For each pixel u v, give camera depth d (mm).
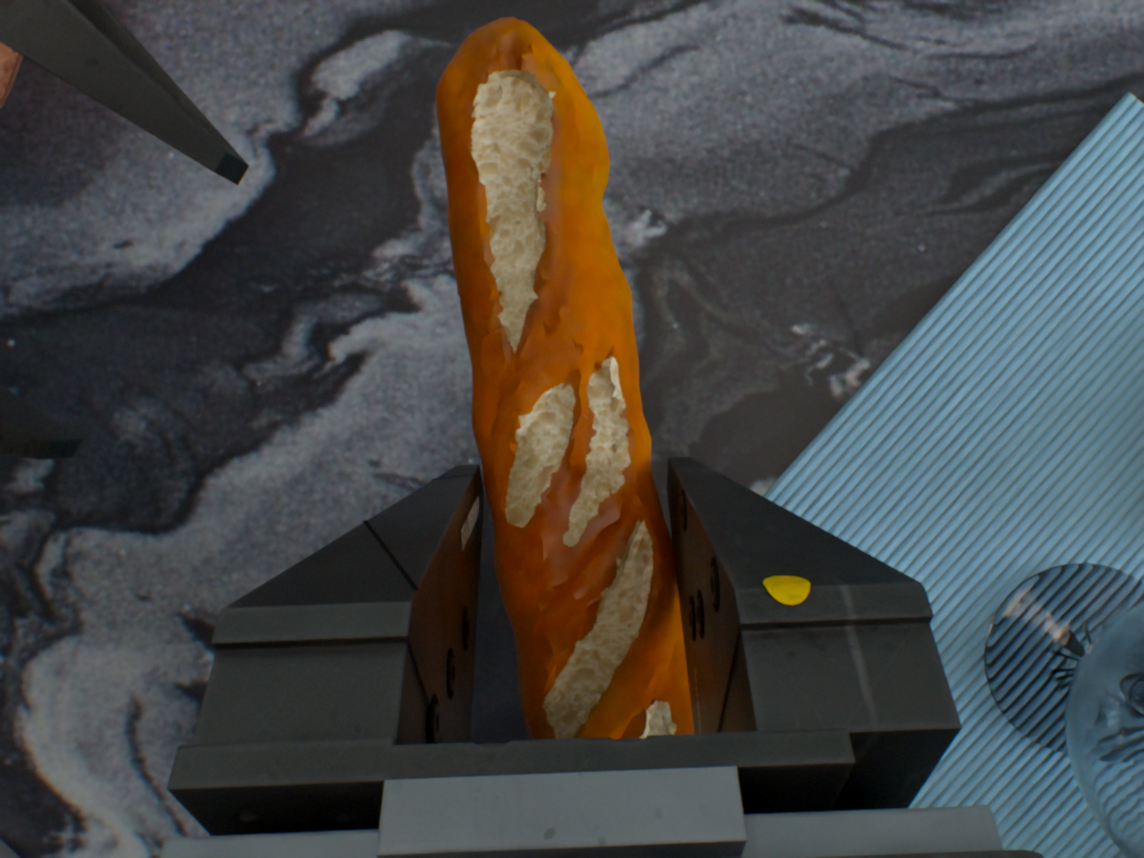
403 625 120
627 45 360
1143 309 347
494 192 200
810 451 354
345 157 367
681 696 199
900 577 125
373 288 367
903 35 354
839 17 356
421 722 129
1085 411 348
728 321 358
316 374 368
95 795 374
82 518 374
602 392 199
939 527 351
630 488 197
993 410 350
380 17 366
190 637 371
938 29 353
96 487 373
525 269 199
